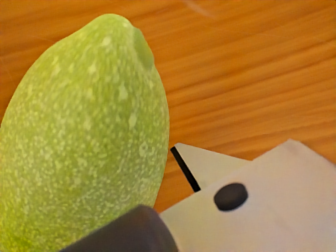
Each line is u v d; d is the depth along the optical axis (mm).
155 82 106
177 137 236
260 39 214
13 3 191
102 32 95
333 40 219
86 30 97
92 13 197
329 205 61
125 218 57
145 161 113
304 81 229
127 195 117
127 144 105
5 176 119
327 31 216
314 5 209
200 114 231
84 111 97
